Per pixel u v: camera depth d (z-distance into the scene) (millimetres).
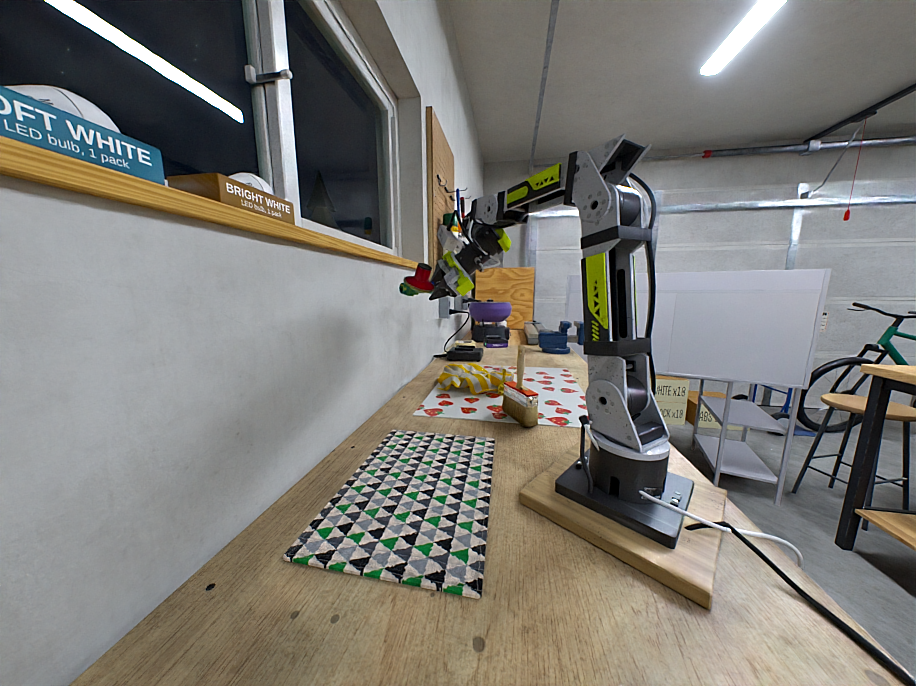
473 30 1630
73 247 239
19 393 215
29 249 217
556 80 2017
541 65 1883
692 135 2731
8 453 211
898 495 1778
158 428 301
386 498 432
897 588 1222
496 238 629
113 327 264
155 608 287
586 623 273
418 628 269
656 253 3101
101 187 243
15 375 213
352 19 782
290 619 277
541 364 1238
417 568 323
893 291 2804
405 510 409
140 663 244
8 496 211
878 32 1644
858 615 1121
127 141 263
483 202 609
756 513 1635
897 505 1695
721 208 2892
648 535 345
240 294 387
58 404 233
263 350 426
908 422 1518
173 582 318
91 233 249
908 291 2784
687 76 1980
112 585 269
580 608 286
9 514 212
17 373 213
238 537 369
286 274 465
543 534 373
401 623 273
